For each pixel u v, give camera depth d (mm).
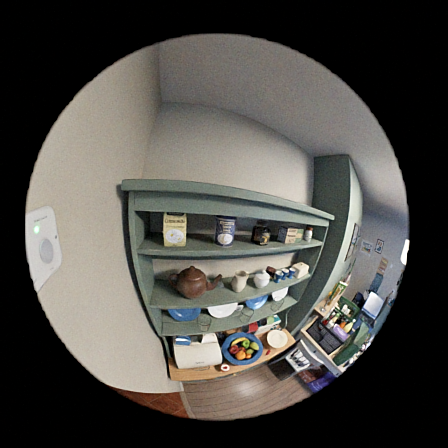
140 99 164
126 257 326
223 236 412
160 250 334
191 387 419
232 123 468
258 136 521
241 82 217
